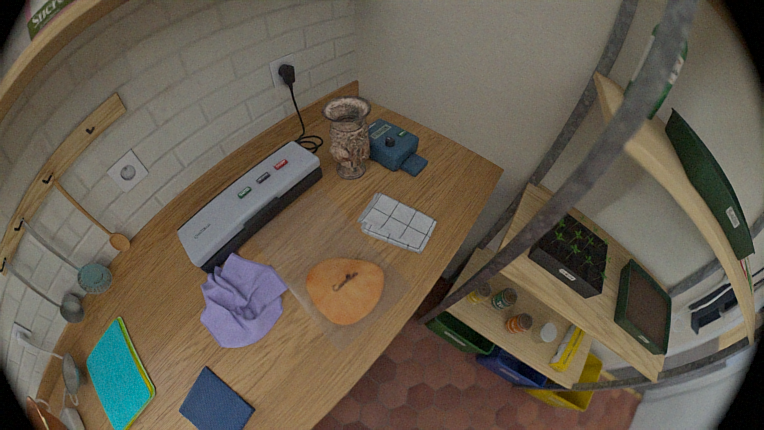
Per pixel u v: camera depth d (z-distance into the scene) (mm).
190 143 474
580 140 455
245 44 441
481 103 593
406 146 621
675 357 750
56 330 196
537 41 381
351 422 921
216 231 439
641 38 195
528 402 927
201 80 410
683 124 149
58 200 205
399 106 797
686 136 145
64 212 226
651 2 120
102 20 140
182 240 421
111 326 332
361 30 658
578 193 254
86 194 274
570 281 420
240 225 465
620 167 403
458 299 702
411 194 611
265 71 534
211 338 385
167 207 483
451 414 939
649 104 124
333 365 382
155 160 411
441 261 508
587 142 443
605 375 913
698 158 116
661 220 355
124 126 306
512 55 446
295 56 576
